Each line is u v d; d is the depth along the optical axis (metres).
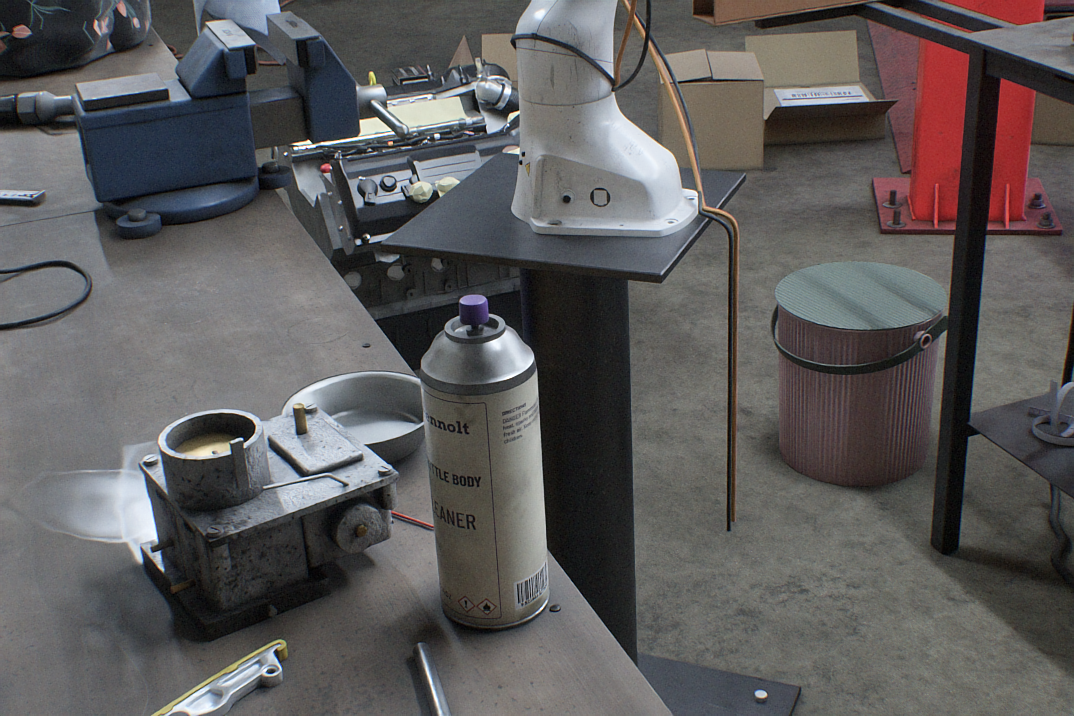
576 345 1.788
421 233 1.723
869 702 2.237
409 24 6.341
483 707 0.809
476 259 1.662
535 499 0.850
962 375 2.432
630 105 5.103
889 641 2.367
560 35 1.640
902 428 2.751
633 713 0.798
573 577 1.937
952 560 2.561
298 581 0.905
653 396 3.162
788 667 2.321
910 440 2.777
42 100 1.848
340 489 0.893
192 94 1.501
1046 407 2.510
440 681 0.831
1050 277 3.622
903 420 2.743
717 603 2.482
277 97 1.567
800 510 2.728
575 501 1.885
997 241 3.845
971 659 2.317
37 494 1.039
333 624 0.884
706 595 2.504
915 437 2.785
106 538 0.983
